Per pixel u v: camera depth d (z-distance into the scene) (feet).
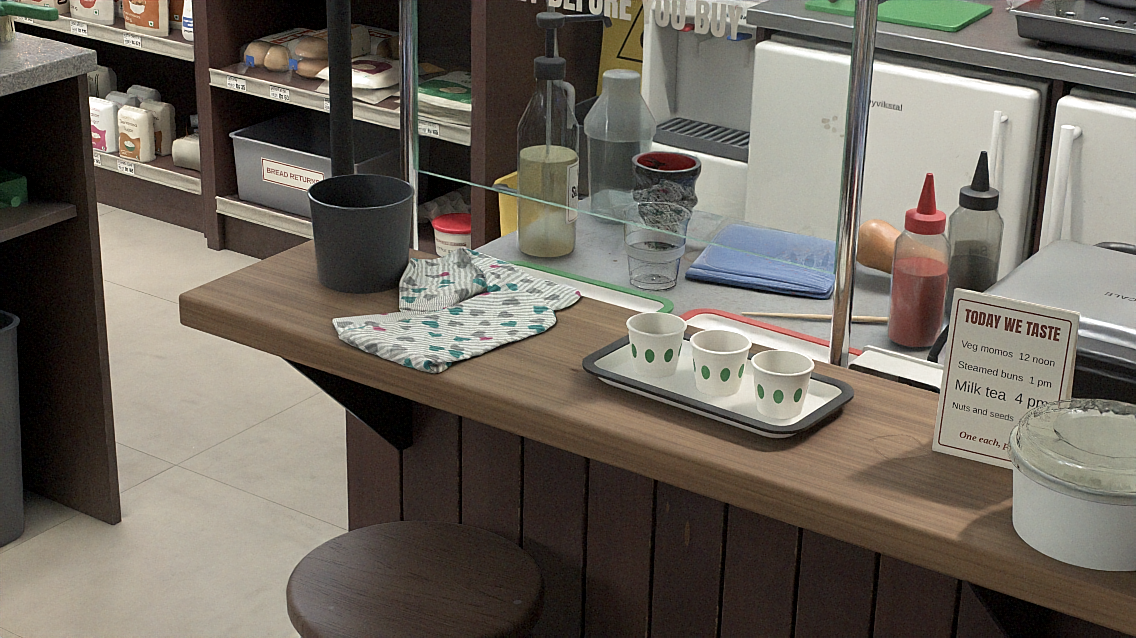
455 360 5.886
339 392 6.692
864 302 7.321
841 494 5.163
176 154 16.377
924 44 11.129
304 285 6.474
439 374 5.828
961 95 11.039
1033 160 11.054
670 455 5.394
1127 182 10.633
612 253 7.750
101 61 18.180
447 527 6.839
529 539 6.947
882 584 6.122
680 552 6.560
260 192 15.601
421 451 7.122
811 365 5.546
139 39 15.936
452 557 6.658
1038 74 10.790
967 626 5.988
